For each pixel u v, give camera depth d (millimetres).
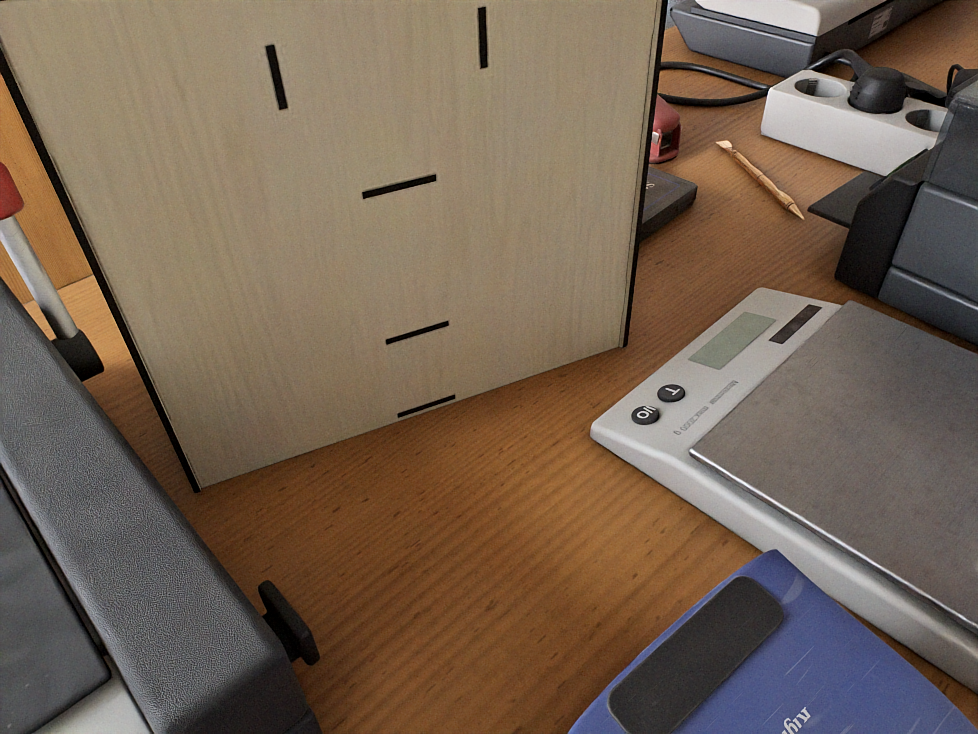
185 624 227
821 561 315
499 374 424
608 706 228
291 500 376
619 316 437
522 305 399
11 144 1593
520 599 332
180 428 355
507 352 416
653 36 333
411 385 401
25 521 261
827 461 340
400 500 374
